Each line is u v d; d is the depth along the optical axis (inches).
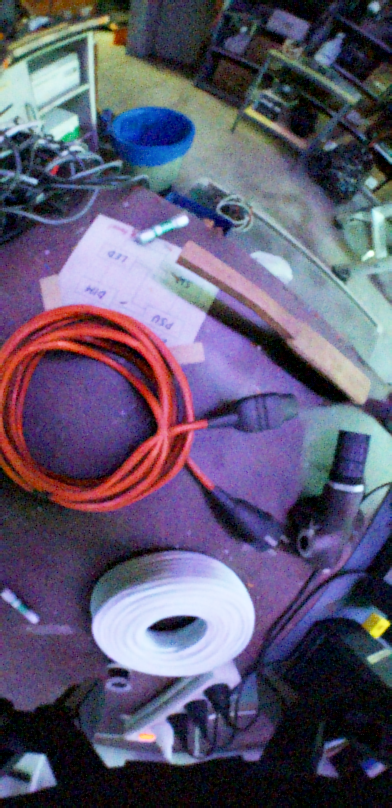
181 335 9.73
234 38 22.60
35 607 8.59
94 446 9.18
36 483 7.22
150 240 9.05
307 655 11.07
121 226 8.94
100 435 9.22
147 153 26.58
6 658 7.96
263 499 10.83
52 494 7.35
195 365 9.92
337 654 9.60
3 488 8.33
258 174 46.46
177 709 8.75
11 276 8.05
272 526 9.07
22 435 8.14
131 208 9.00
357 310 45.24
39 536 8.71
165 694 9.88
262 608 11.23
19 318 8.28
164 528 9.89
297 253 41.74
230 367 10.24
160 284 9.45
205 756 5.97
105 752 8.61
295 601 11.55
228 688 9.03
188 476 10.03
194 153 42.86
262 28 20.28
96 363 9.08
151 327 9.46
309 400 11.13
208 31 24.83
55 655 8.73
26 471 7.16
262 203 46.88
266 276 10.46
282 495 11.04
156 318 9.48
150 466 8.14
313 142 37.64
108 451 9.30
